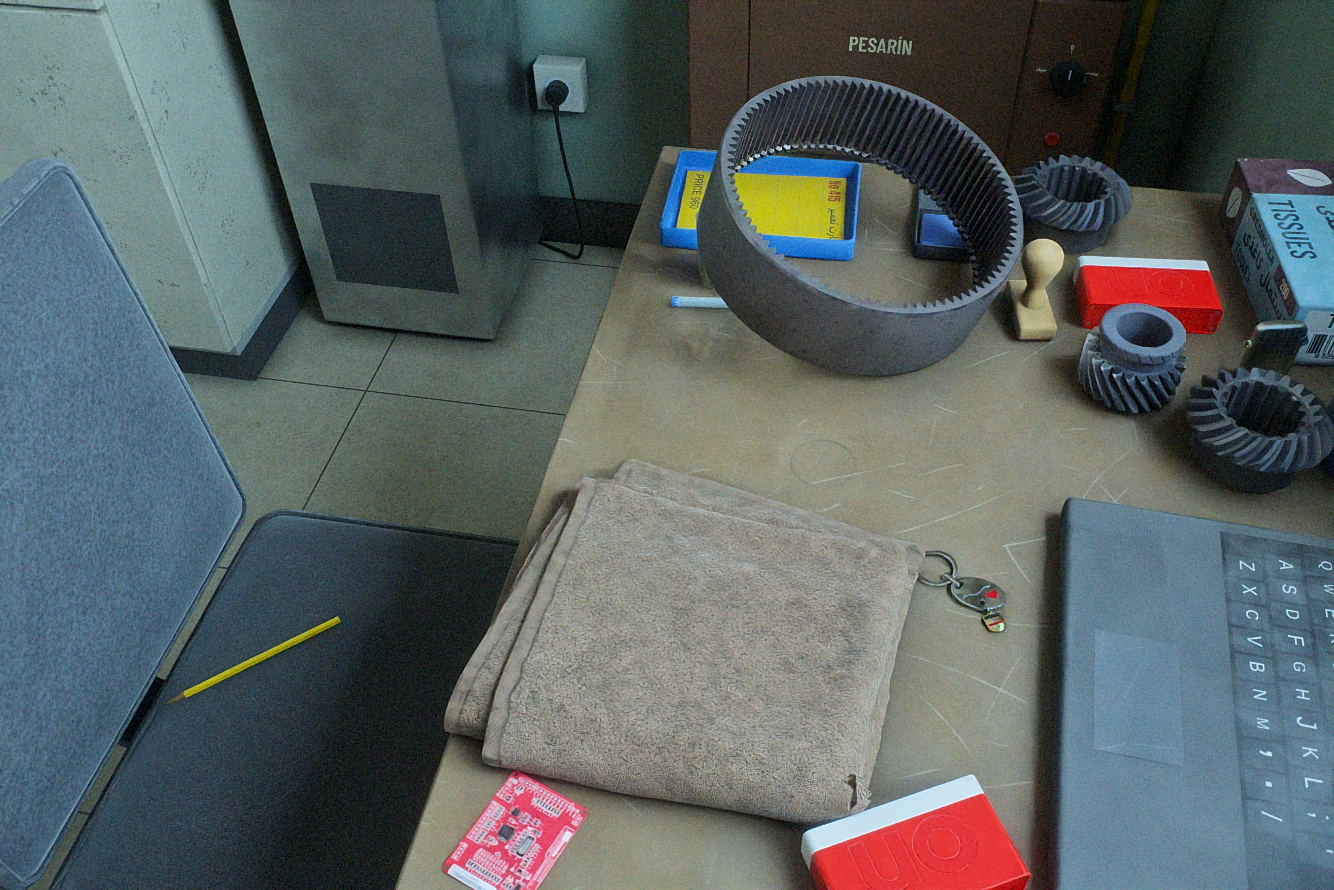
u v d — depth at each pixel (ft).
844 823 2.152
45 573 3.109
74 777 3.271
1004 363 3.112
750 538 2.612
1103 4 5.045
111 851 3.280
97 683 3.320
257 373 6.830
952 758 2.333
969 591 2.595
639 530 2.632
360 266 6.692
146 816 3.335
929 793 2.188
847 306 2.826
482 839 2.236
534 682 2.349
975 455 2.889
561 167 7.273
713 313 3.278
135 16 5.324
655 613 2.460
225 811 3.324
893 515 2.764
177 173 5.791
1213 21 5.903
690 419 2.997
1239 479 2.767
